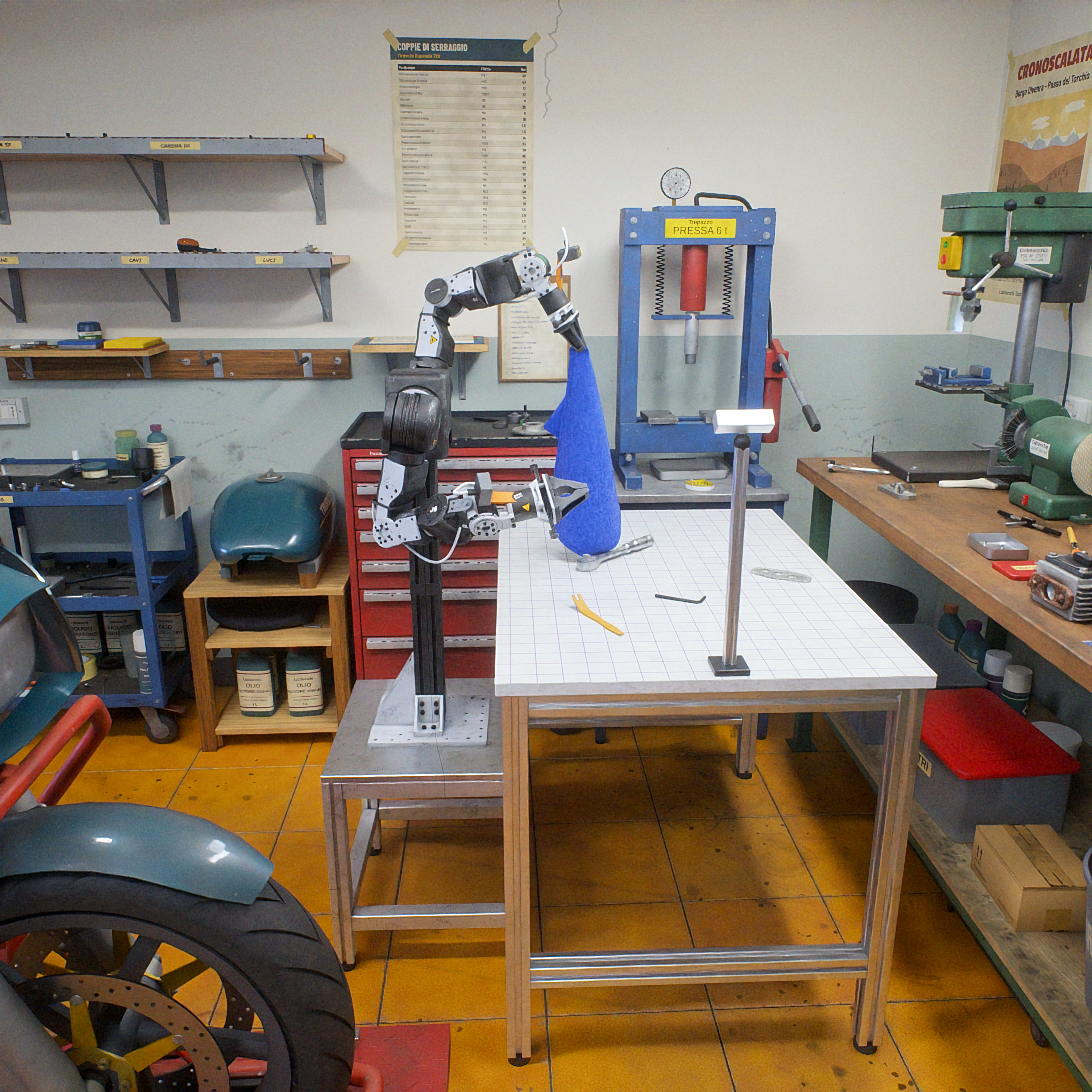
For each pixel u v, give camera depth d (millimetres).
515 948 1743
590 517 2120
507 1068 1807
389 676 2888
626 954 1782
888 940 1760
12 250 2916
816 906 2249
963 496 2317
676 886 2324
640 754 2923
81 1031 1116
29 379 3011
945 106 2937
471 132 2883
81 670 1172
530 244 2989
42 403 3055
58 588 2882
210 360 2931
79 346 2836
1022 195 2297
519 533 2378
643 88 2876
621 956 1779
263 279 2979
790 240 3030
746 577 2062
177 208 2906
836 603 1913
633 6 2810
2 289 2947
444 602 2827
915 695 1616
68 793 2714
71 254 2603
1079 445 1997
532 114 2878
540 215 2967
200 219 2918
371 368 3077
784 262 3049
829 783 2763
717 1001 1967
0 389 3035
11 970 1167
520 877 1687
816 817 2599
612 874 2364
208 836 1122
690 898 2277
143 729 3072
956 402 3214
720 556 2202
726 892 2298
